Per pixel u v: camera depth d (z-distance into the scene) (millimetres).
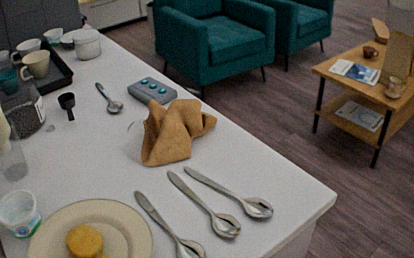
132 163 600
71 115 690
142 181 562
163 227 476
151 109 625
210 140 646
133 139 657
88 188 550
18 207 492
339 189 1703
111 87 833
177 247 444
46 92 818
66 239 446
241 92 2548
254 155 605
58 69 935
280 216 490
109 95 801
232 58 2307
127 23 3953
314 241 1451
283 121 2225
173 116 603
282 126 2180
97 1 3530
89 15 3549
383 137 1677
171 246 454
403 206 1556
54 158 615
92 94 810
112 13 3714
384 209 1558
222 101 2454
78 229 462
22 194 487
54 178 570
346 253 1376
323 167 1848
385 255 1334
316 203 505
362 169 1811
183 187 545
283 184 543
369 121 1890
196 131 623
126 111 740
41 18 1088
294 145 2019
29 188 548
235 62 2351
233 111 2343
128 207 492
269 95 2499
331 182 1749
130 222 472
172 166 590
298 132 2121
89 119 720
